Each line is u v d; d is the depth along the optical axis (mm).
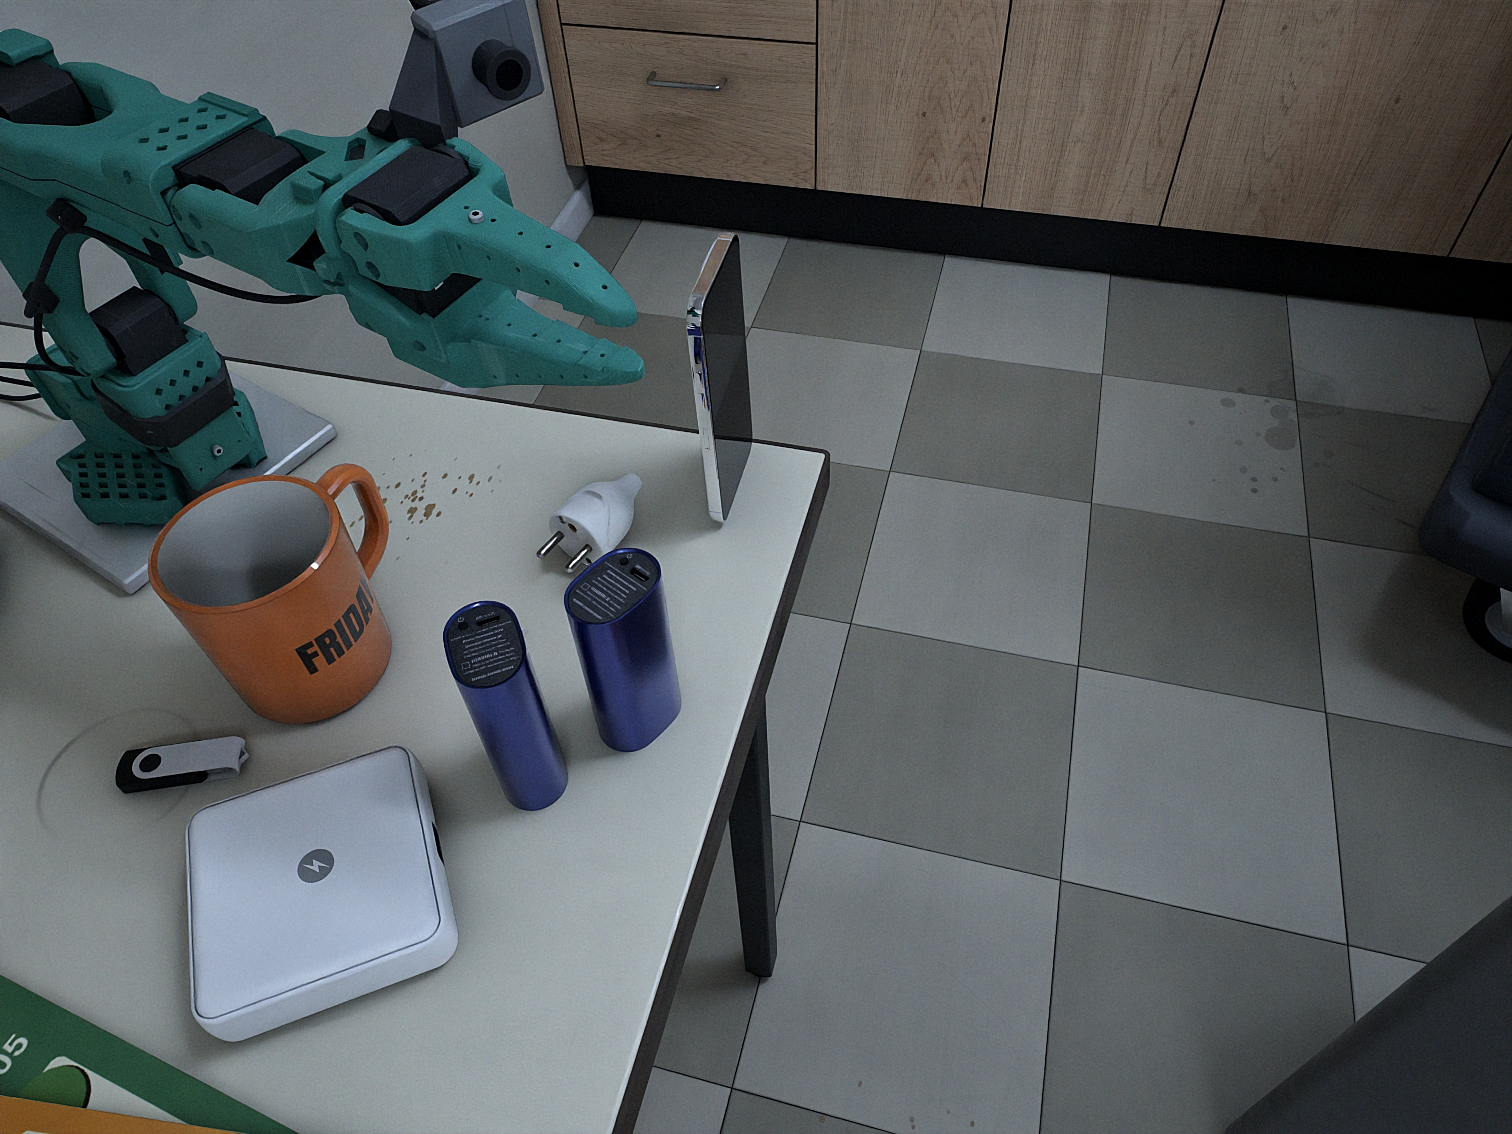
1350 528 1549
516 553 587
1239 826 1255
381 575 580
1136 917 1189
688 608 557
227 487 492
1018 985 1146
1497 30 1479
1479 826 1243
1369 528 1548
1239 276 1911
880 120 1806
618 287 296
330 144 364
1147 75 1642
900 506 1611
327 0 1300
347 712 523
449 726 515
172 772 493
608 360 317
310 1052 419
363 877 433
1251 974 1144
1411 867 1214
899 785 1307
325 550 463
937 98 1753
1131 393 1757
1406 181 1658
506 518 604
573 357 321
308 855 441
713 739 505
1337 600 1465
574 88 1910
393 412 668
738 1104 1080
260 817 453
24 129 390
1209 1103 1064
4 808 495
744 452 613
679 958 449
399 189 308
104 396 527
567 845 472
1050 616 1466
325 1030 425
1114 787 1294
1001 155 1797
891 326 1898
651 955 439
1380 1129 787
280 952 414
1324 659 1403
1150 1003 1128
